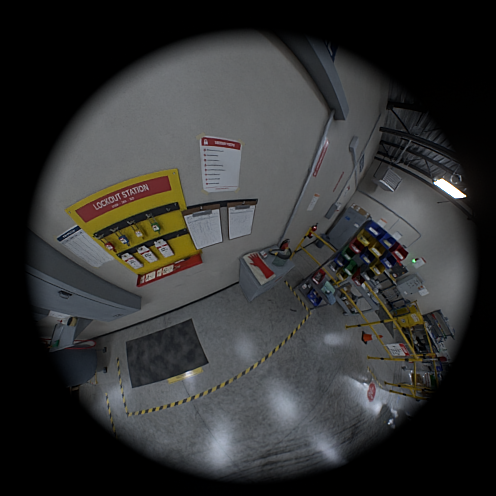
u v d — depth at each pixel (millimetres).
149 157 144
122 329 558
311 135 320
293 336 1151
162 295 728
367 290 1043
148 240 354
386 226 1438
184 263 584
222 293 1520
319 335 1143
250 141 285
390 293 1504
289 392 541
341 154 531
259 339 1100
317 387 533
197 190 365
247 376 712
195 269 782
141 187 192
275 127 250
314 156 479
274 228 1016
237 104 126
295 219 1124
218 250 786
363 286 1099
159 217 328
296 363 848
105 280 233
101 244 160
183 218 418
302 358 897
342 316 1374
